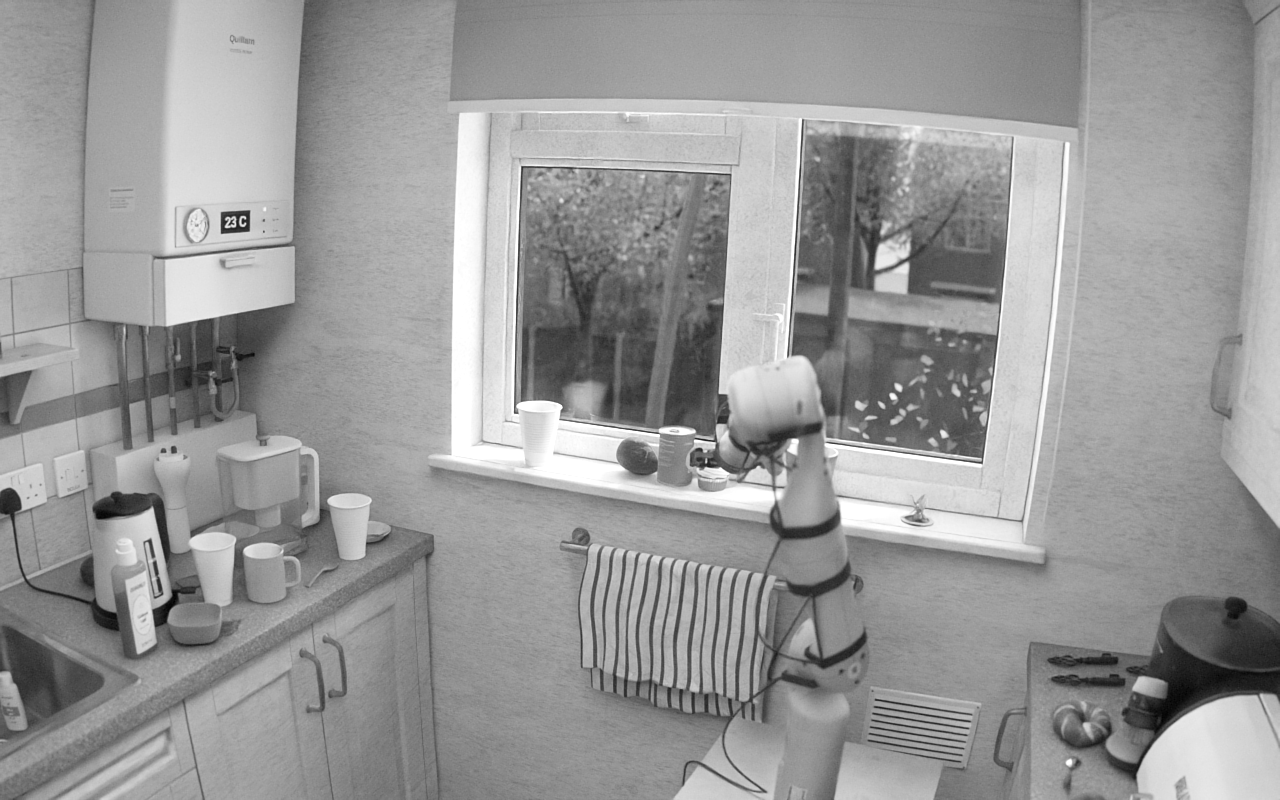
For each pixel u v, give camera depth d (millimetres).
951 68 1544
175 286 1672
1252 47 1353
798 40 1627
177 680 1389
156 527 1585
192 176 1667
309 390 2186
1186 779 1052
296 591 1775
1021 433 1771
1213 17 1368
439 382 2050
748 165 1857
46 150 1593
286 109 1889
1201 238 1462
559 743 2136
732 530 1881
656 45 1719
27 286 1601
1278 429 1152
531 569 2062
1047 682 1545
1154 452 1564
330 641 1787
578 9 1757
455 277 1996
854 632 1299
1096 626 1658
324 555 1964
